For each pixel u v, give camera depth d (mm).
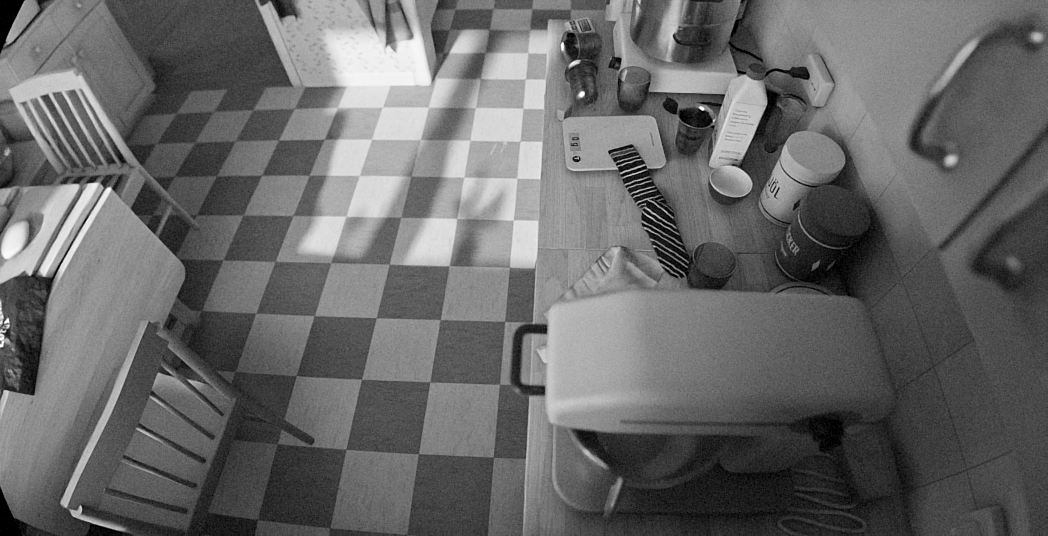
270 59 2893
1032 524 215
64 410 1172
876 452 711
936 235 319
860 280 862
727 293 507
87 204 1282
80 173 1754
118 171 1749
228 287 1990
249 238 2130
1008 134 253
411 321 1897
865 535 677
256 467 1593
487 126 2507
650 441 710
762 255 957
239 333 1872
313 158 2398
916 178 340
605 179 1071
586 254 962
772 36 1239
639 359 463
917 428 690
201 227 2170
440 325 1886
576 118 1155
